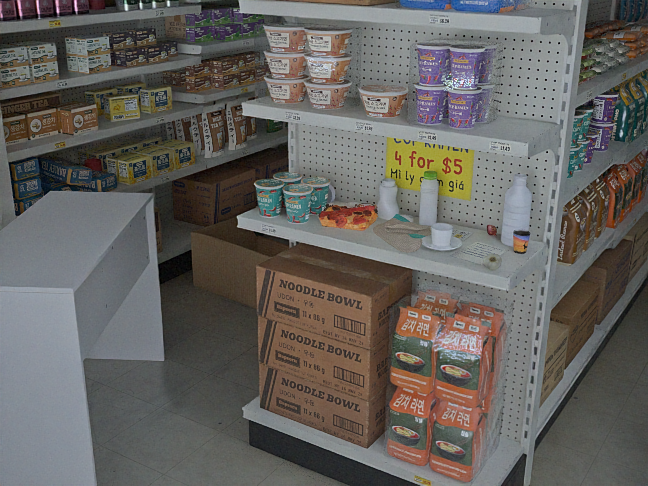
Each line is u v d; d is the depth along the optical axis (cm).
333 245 241.4
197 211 457.5
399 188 261.4
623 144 310.3
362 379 253.4
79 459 258.7
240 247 395.5
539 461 286.0
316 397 266.7
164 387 329.9
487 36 230.7
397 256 230.3
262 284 264.9
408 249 230.2
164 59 395.5
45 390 250.0
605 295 344.7
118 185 392.3
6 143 338.4
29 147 336.9
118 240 290.1
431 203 246.1
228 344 365.1
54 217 296.0
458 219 253.3
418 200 259.0
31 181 343.1
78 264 254.3
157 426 303.8
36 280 242.2
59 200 314.8
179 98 431.8
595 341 333.0
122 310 342.6
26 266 252.3
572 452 291.2
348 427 262.8
